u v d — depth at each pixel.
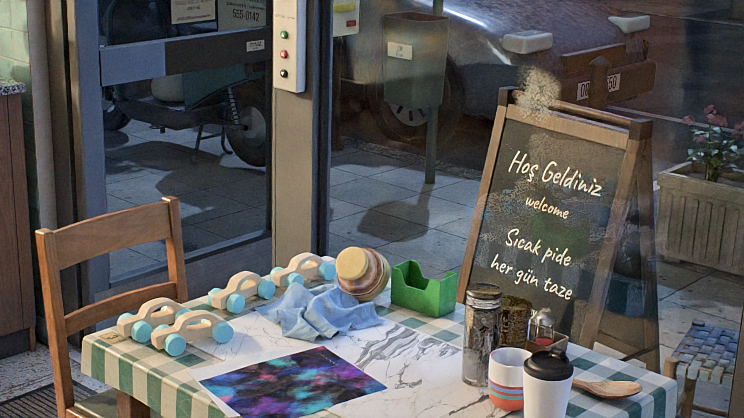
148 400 2.158
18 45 3.709
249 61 4.199
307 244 3.049
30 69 3.694
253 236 4.439
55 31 3.661
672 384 2.157
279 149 3.045
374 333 2.328
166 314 2.311
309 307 2.329
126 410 2.309
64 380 2.635
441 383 2.120
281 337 2.296
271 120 4.381
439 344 2.286
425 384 2.115
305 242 3.053
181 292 2.874
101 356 2.241
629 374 2.188
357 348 2.256
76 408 2.627
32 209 3.869
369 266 2.450
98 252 2.701
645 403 2.083
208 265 4.272
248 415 1.984
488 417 1.999
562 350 1.924
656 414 2.122
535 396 1.897
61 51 3.662
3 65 3.800
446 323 2.396
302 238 3.058
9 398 3.615
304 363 2.181
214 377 2.117
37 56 3.700
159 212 2.808
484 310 2.059
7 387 3.686
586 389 2.103
